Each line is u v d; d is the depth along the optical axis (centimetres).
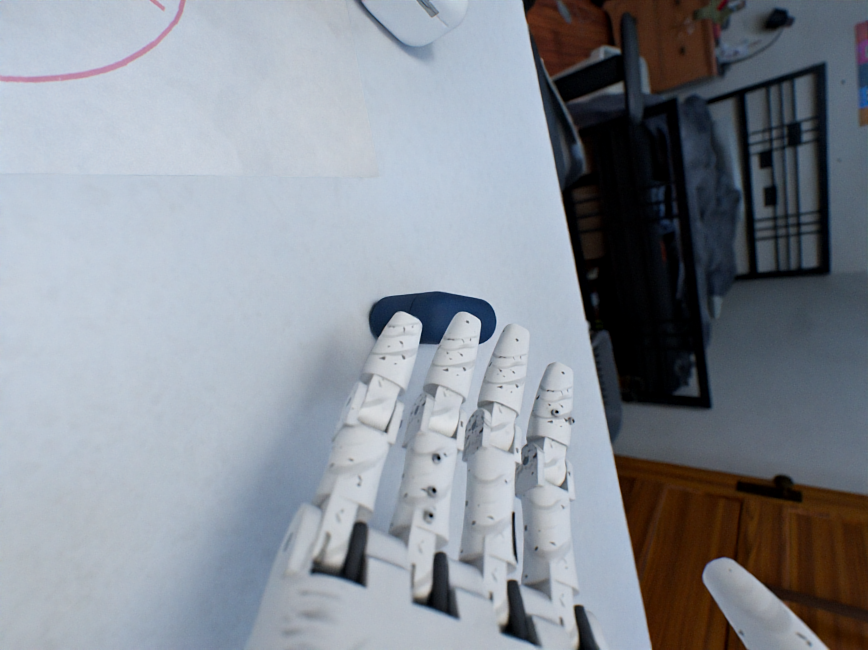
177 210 15.7
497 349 14.9
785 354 237.5
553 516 12.1
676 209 202.7
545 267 38.4
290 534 9.1
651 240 198.6
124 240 14.4
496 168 32.6
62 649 12.9
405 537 9.8
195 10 16.3
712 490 152.2
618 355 287.1
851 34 268.3
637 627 55.1
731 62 295.0
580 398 43.4
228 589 16.6
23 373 12.4
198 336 16.1
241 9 17.7
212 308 16.5
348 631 6.9
